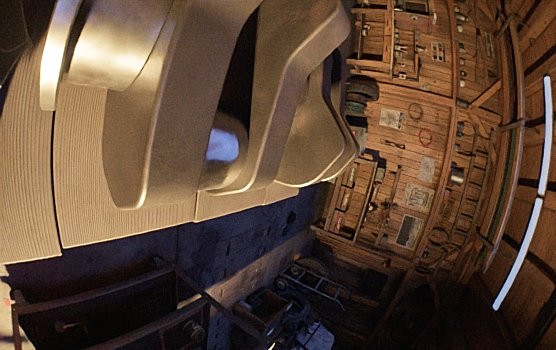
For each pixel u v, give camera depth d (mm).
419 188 3035
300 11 80
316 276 3143
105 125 80
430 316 2678
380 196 3477
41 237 92
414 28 2624
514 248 1234
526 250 922
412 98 3006
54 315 430
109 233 146
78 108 105
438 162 2810
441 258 2591
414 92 2883
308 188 2979
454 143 2515
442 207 2761
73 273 655
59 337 427
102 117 123
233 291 1961
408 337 2887
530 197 1091
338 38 86
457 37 2143
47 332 370
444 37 2421
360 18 3147
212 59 56
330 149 126
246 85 99
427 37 2646
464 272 2257
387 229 3391
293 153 140
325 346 2846
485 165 2219
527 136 1247
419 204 3034
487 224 1845
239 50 101
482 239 1829
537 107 1028
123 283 740
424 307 2794
